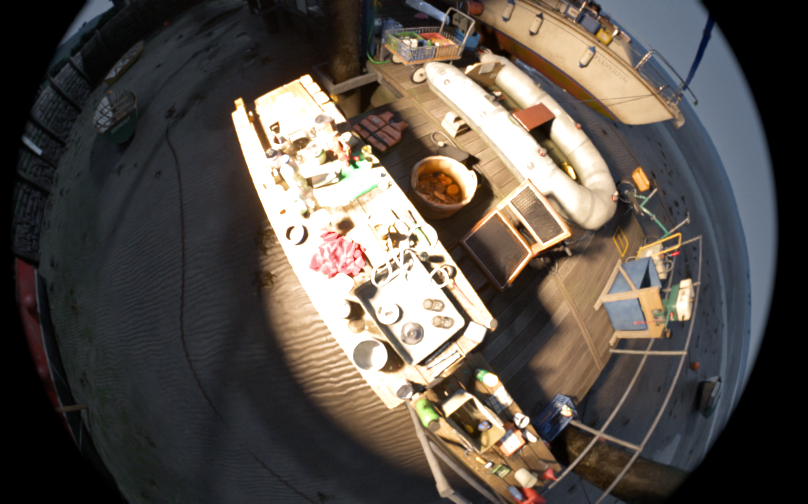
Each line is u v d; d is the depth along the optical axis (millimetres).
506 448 873
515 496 673
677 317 837
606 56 1819
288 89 1251
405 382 782
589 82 2541
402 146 2145
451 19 3985
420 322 907
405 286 949
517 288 1804
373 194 1070
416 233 1019
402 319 906
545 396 1490
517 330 1688
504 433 835
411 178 1713
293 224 965
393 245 969
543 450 900
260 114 1185
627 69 1680
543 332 1692
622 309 1556
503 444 885
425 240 1010
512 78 1938
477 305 951
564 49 2326
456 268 996
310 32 3910
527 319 1723
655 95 1572
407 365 849
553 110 1790
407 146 2143
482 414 1006
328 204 1035
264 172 959
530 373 1566
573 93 3212
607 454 671
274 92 1256
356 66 2441
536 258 1907
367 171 1102
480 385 1076
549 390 1510
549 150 1959
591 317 1762
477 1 2542
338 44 2015
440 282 971
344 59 2238
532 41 2681
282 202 921
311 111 1192
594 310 1789
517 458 889
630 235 2170
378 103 3350
